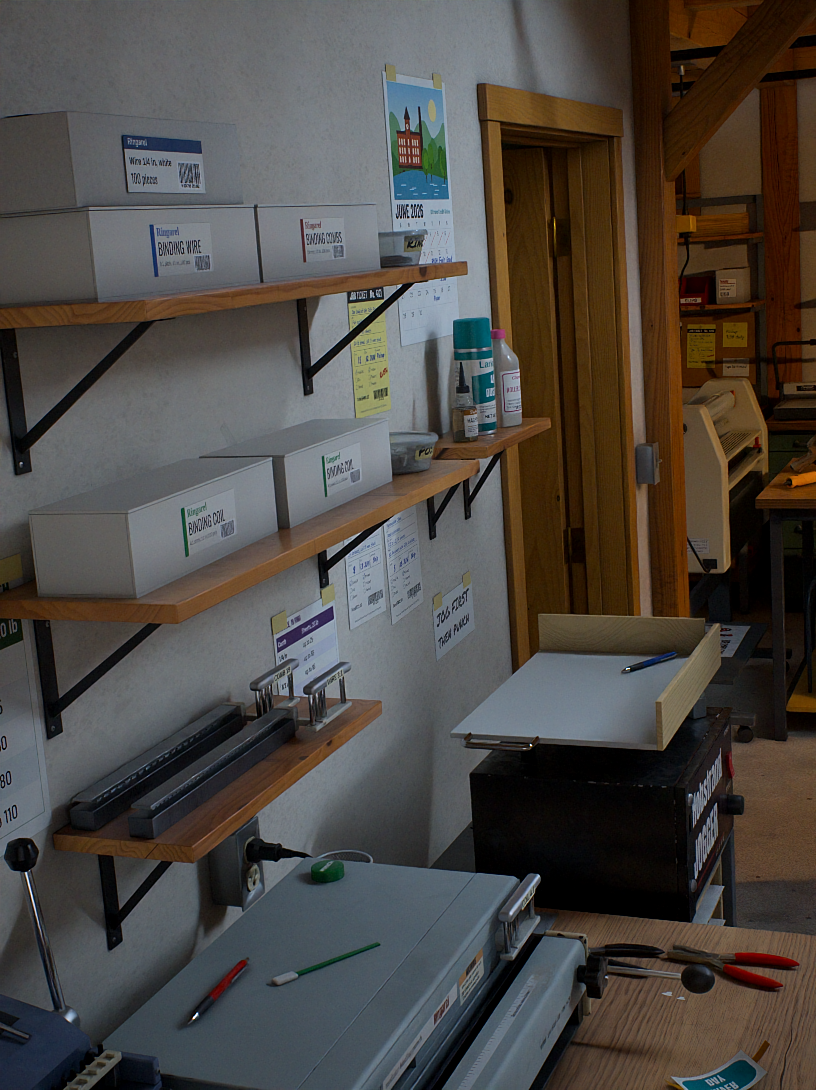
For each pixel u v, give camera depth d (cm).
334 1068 141.4
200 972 162.1
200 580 153.2
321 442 185.7
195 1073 142.2
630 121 390.3
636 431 399.7
